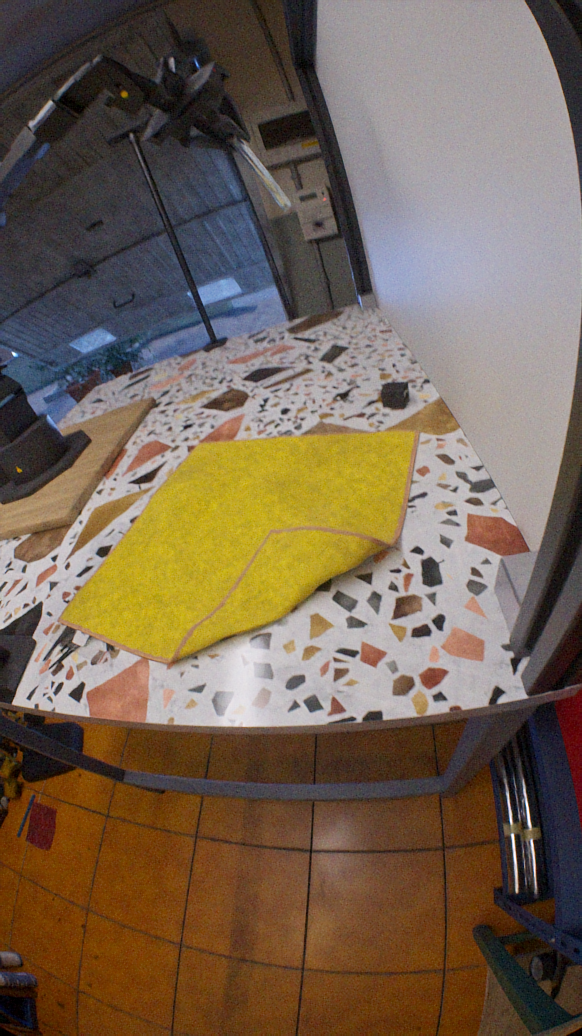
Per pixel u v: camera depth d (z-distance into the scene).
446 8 0.075
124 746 1.081
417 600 0.249
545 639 0.148
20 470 0.561
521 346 0.195
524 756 0.653
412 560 0.275
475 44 0.085
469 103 0.128
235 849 0.777
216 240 2.043
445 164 0.199
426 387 0.467
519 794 0.603
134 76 0.232
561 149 0.088
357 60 0.247
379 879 0.646
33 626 0.337
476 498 0.301
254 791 0.722
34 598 0.372
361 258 0.793
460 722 0.886
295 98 1.016
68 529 0.461
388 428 0.418
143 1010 0.381
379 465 0.362
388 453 0.372
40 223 1.529
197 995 0.442
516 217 0.147
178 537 0.374
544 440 0.196
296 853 0.742
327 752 0.933
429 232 0.295
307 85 0.517
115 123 1.082
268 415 0.531
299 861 0.724
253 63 0.900
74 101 0.230
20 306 2.161
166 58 0.249
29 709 0.267
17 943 0.508
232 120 0.322
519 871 0.475
